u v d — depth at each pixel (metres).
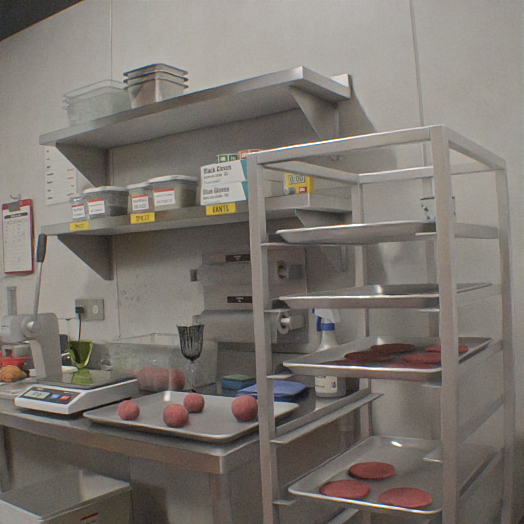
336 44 1.832
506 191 1.436
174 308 2.219
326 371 1.213
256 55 1.994
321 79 1.661
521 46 1.529
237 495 2.091
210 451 1.264
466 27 1.609
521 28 1.525
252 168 1.262
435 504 1.183
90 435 1.451
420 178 1.705
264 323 1.260
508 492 1.443
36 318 1.951
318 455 1.910
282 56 1.939
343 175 1.576
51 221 2.599
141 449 1.355
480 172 1.488
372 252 1.793
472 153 1.205
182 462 1.289
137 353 2.297
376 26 1.757
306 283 1.911
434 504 1.183
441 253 1.051
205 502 2.172
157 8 2.234
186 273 2.183
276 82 1.623
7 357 1.941
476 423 1.246
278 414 1.463
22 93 2.712
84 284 2.488
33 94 2.664
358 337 1.664
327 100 1.810
